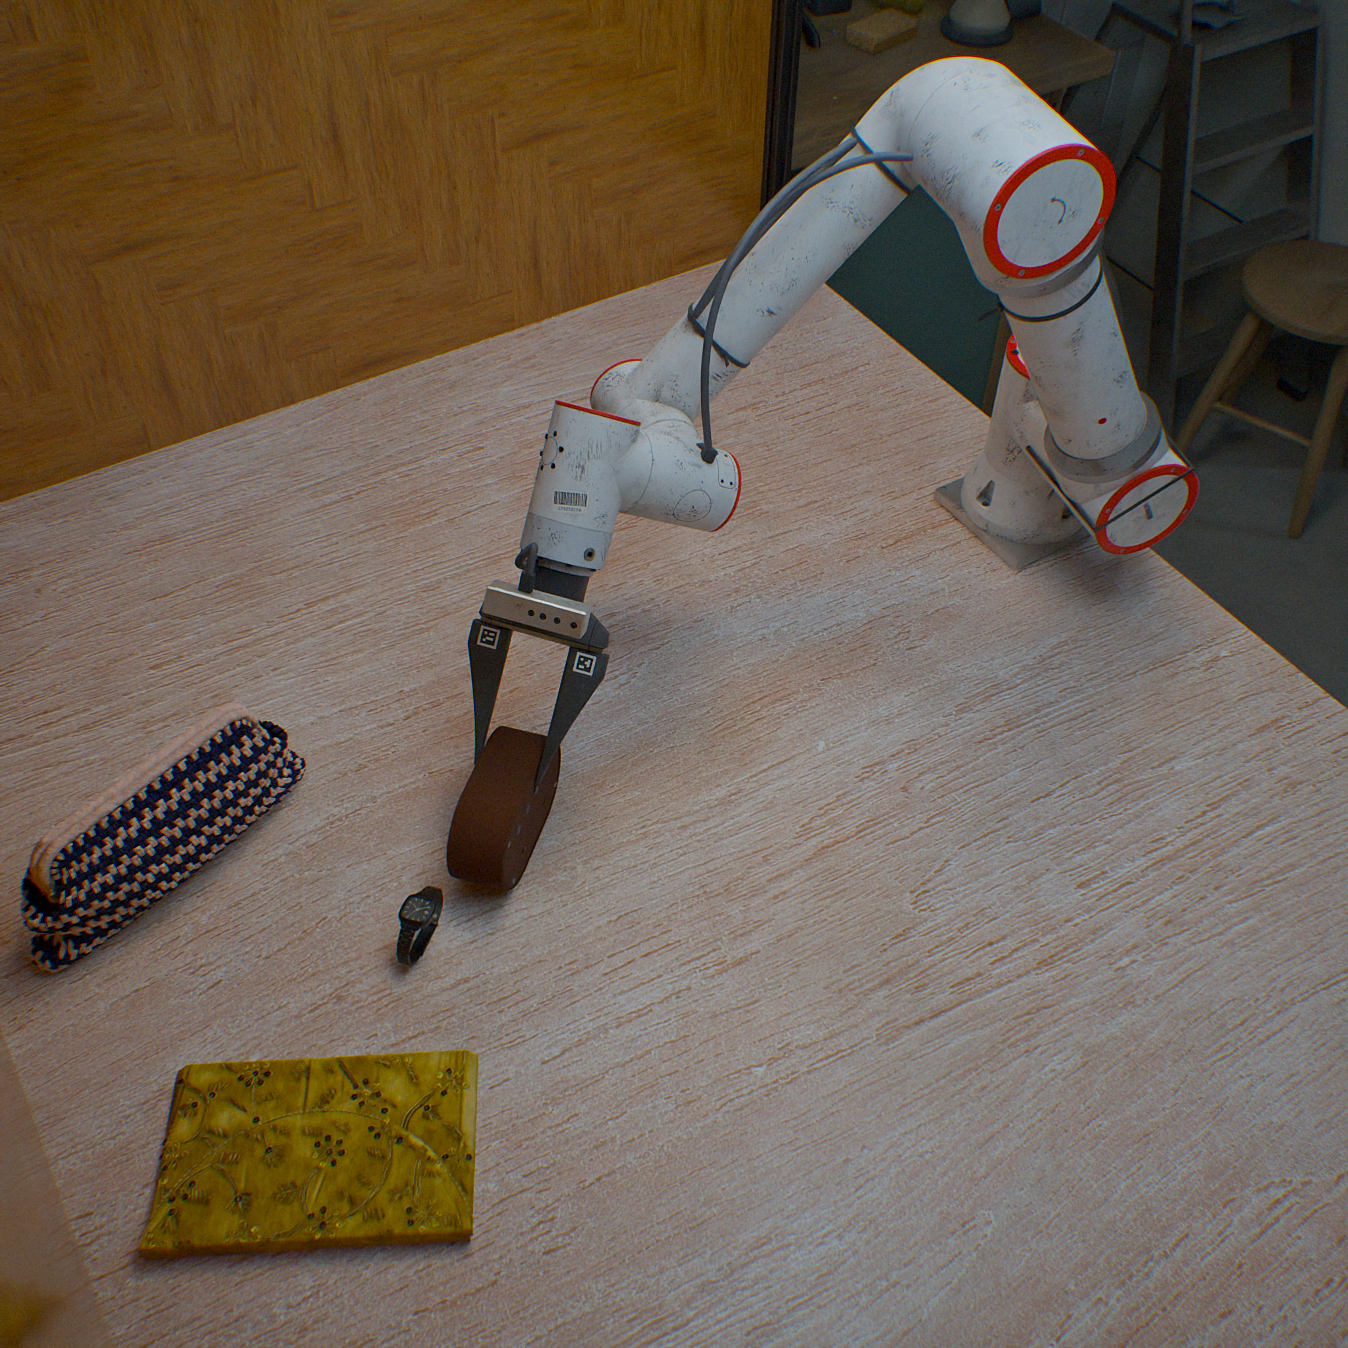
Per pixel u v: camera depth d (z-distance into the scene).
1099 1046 1.266
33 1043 1.251
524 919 1.343
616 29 1.759
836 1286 1.125
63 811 1.418
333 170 1.677
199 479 1.753
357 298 1.806
